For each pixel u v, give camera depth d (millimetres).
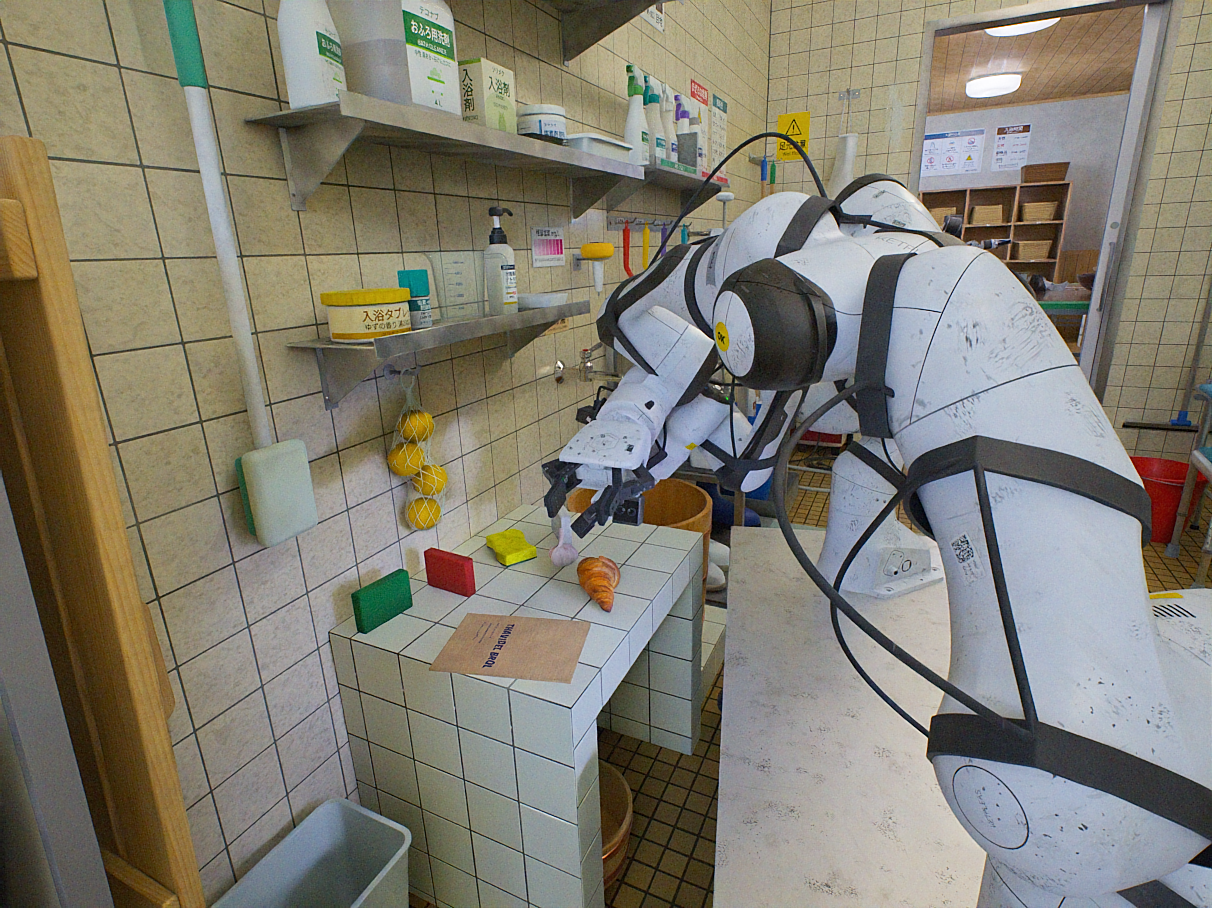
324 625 1016
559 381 1603
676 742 1424
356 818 992
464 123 939
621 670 976
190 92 715
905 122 3034
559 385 1621
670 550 1250
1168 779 276
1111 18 4055
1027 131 6557
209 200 750
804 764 756
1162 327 2831
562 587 1127
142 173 717
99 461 409
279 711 955
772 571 1206
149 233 730
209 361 807
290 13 751
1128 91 6132
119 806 497
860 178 856
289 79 772
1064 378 356
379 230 1037
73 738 507
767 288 457
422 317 1013
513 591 1119
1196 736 290
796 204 544
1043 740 283
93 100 669
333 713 1051
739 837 666
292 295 904
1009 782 293
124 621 432
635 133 1646
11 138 355
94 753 496
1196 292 2747
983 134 6723
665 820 1262
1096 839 273
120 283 709
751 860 640
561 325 1594
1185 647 329
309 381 944
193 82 711
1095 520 330
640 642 1042
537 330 1359
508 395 1418
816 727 813
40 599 474
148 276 734
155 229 735
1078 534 330
